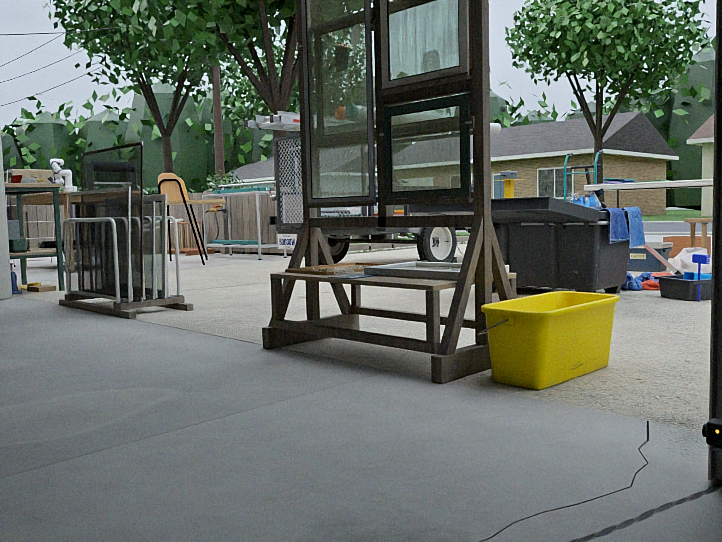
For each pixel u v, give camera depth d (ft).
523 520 4.016
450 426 5.792
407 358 8.501
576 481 4.565
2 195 15.978
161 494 4.532
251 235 31.172
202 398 6.890
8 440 5.732
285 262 25.860
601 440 5.348
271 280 9.245
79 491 4.618
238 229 31.862
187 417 6.253
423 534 3.876
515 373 6.986
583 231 13.262
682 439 5.322
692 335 9.491
